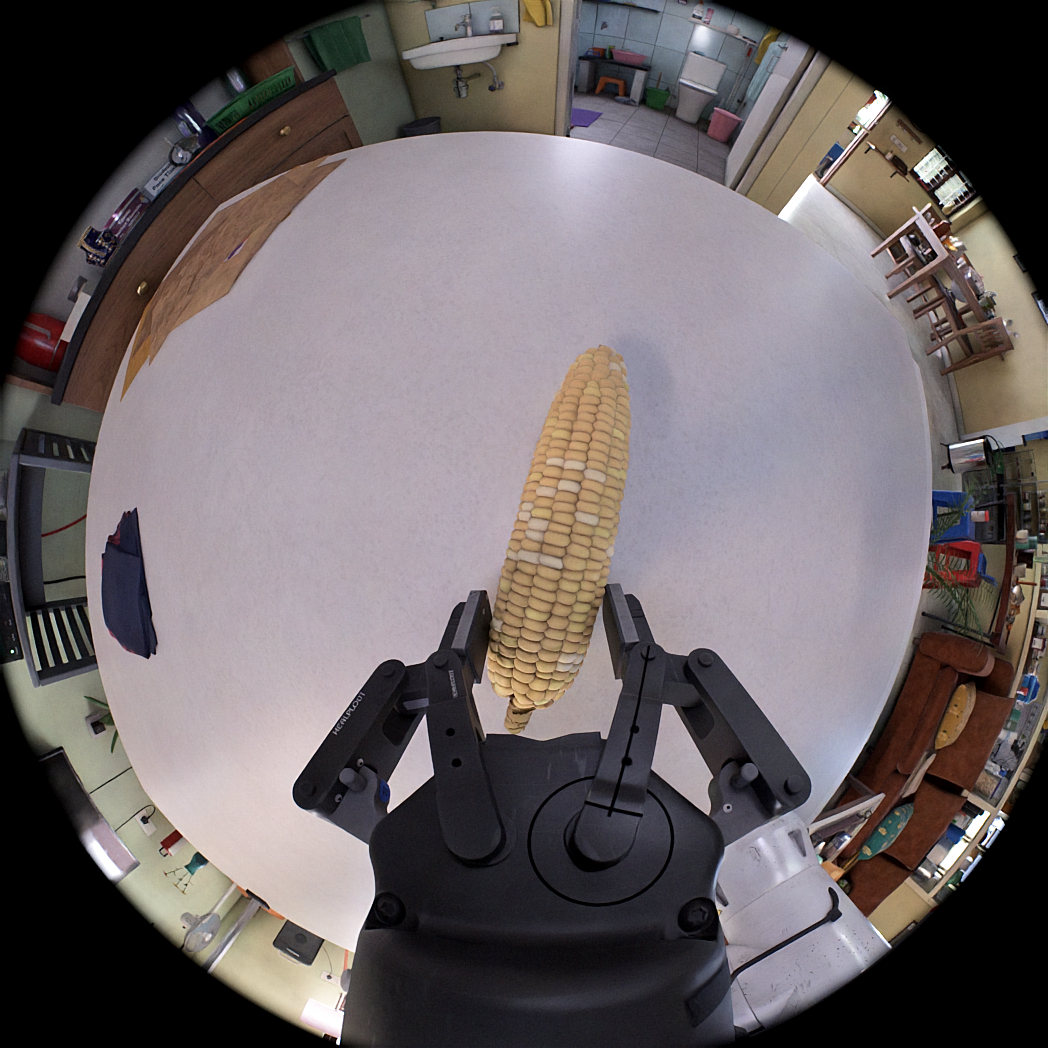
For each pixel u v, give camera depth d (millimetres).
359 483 156
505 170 159
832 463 158
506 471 157
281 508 156
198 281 151
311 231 158
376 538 156
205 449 155
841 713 157
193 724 152
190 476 155
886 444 159
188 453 155
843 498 158
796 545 157
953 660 510
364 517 156
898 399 160
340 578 156
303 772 50
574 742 66
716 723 66
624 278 158
